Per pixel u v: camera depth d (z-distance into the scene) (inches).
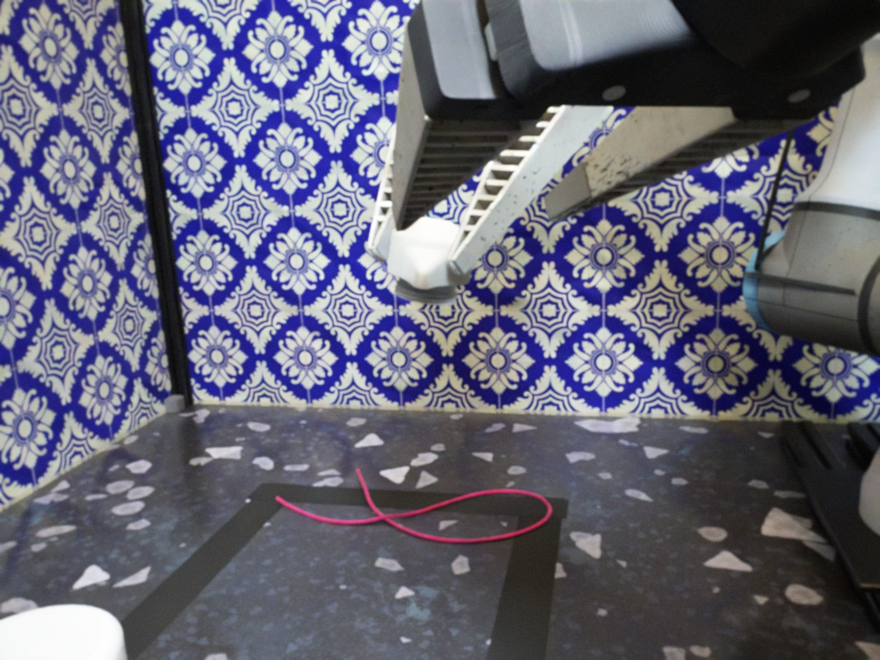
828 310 22.25
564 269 33.97
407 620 20.55
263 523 26.39
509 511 26.38
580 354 34.73
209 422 36.90
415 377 36.79
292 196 35.99
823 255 22.68
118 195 34.91
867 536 20.89
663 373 34.09
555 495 27.45
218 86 35.51
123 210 35.28
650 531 24.60
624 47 7.04
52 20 30.76
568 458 30.62
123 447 34.18
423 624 20.34
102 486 30.12
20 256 29.20
